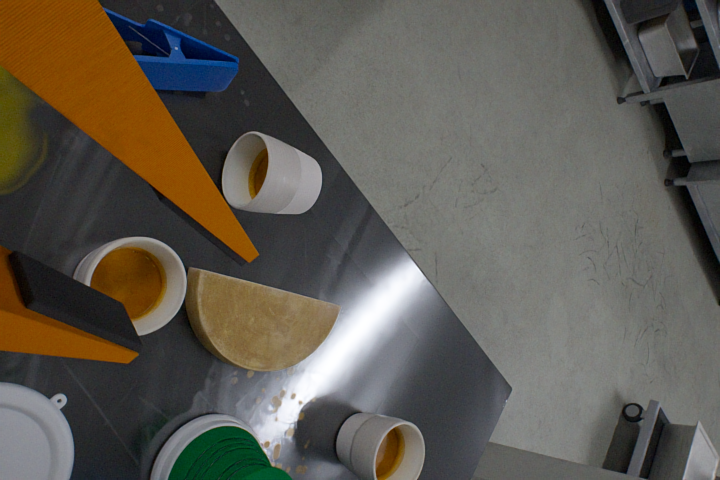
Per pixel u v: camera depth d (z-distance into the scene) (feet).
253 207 1.400
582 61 8.666
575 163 8.360
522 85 7.559
